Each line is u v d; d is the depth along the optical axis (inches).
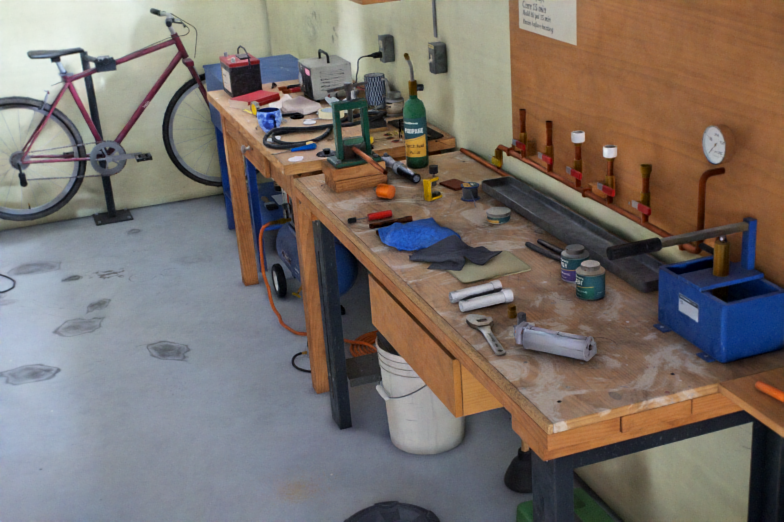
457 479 138.86
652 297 101.47
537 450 84.84
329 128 160.86
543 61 123.47
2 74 232.18
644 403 84.06
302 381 166.43
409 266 112.68
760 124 89.86
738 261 96.22
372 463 143.70
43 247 230.46
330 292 144.71
